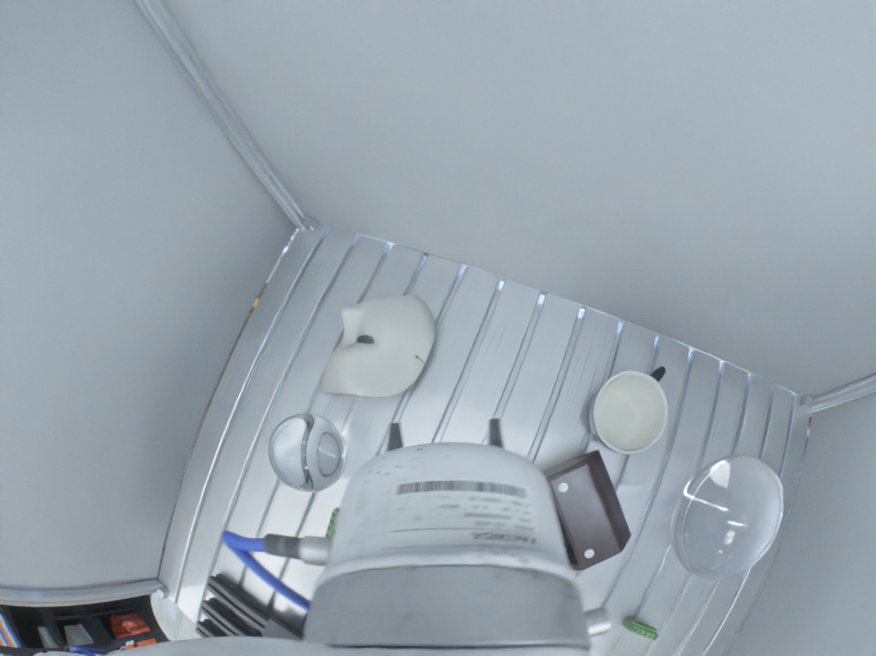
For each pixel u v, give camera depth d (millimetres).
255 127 397
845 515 199
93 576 282
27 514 183
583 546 327
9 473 167
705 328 399
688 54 139
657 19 130
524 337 504
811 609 160
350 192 479
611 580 373
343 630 57
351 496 113
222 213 450
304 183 500
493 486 104
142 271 353
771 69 107
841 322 223
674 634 315
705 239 274
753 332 346
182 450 491
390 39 224
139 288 355
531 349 495
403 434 481
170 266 394
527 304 517
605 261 388
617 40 159
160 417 435
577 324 509
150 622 968
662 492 402
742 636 262
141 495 406
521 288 526
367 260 576
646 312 441
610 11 141
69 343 266
